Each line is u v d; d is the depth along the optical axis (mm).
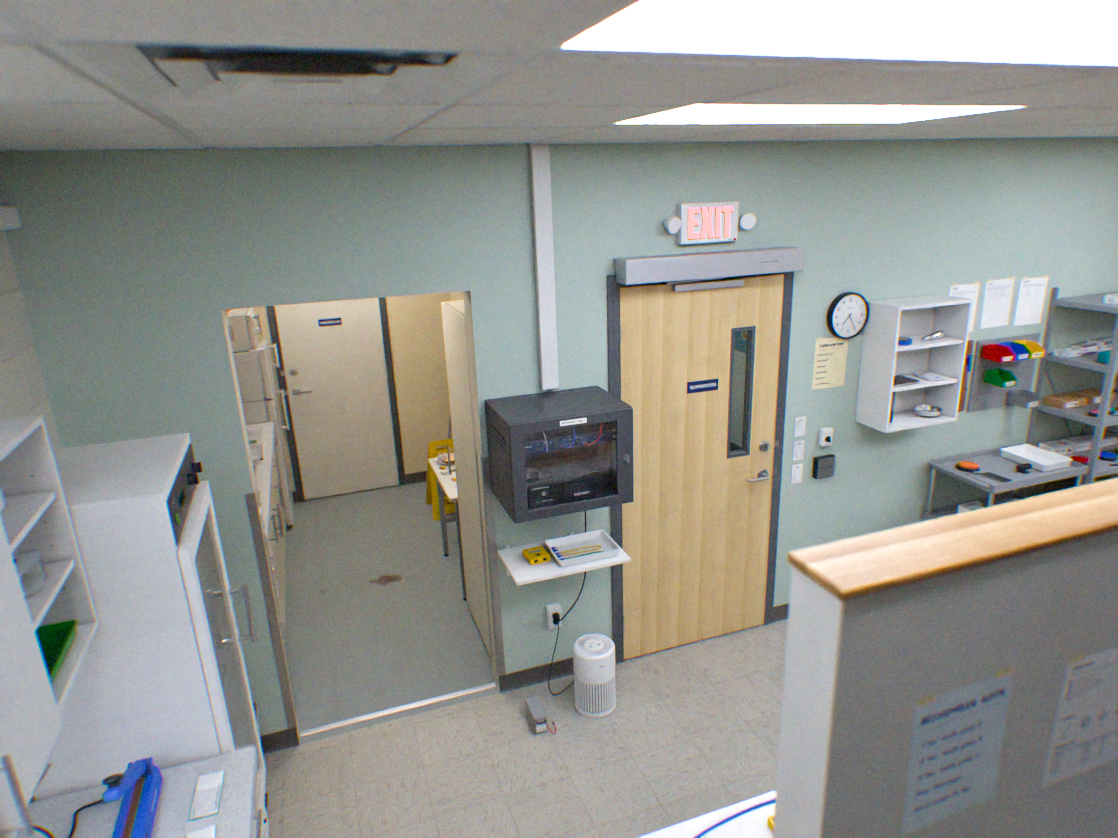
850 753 1165
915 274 4033
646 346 3572
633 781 3253
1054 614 1248
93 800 2084
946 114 2439
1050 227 4278
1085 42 1166
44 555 1893
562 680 3938
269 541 4081
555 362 3400
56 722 1585
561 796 3186
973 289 4207
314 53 1138
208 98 1444
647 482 3796
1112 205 4400
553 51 1071
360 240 2996
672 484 3854
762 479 3964
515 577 3309
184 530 2182
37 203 2592
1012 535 1192
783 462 4085
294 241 2912
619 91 1494
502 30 888
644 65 1179
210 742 2234
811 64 1251
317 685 3965
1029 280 4338
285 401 6091
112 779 1839
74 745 2095
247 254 2868
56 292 2686
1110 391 4199
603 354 3517
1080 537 1203
